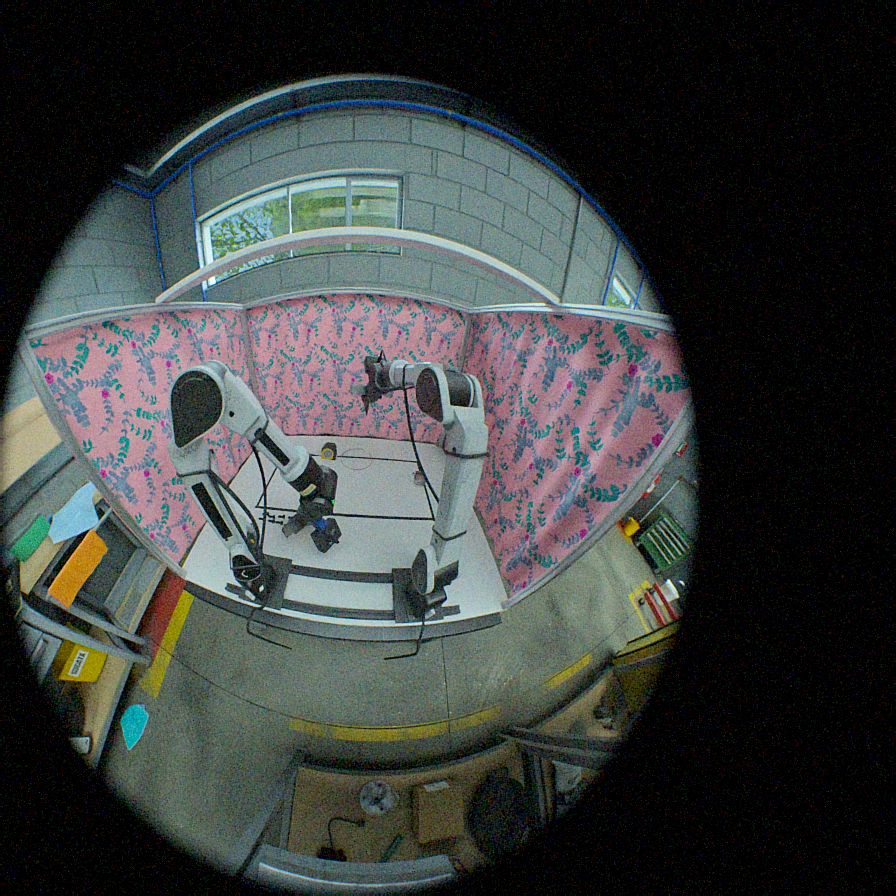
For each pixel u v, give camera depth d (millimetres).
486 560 455
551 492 269
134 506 273
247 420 183
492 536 498
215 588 392
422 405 233
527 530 343
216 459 613
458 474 206
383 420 904
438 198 470
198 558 446
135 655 459
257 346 691
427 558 268
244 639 823
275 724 532
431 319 581
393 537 535
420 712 579
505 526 442
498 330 395
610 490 127
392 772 332
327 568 466
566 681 404
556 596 823
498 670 633
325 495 309
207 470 183
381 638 344
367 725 559
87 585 436
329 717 587
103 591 553
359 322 623
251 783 296
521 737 297
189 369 111
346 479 720
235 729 468
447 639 835
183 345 357
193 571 413
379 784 291
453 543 255
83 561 298
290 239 192
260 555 297
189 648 696
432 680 687
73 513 303
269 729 508
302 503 356
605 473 135
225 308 458
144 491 304
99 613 478
